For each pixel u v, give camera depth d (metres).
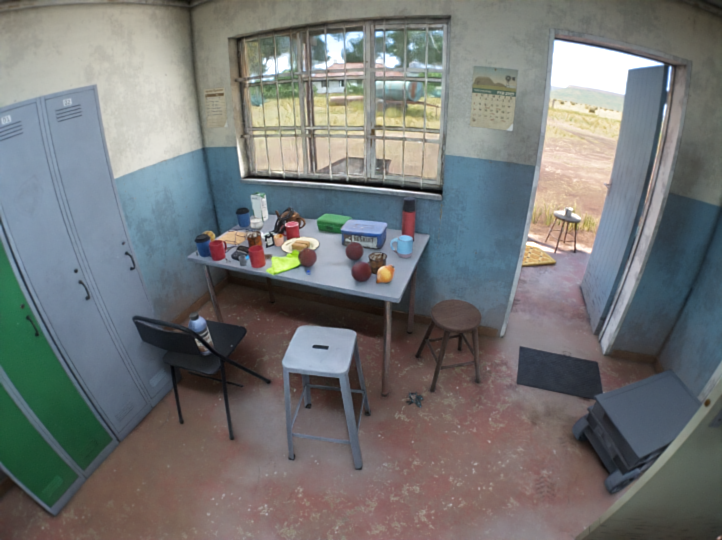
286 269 1.783
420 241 2.084
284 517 1.354
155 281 2.285
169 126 2.126
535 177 1.834
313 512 1.383
